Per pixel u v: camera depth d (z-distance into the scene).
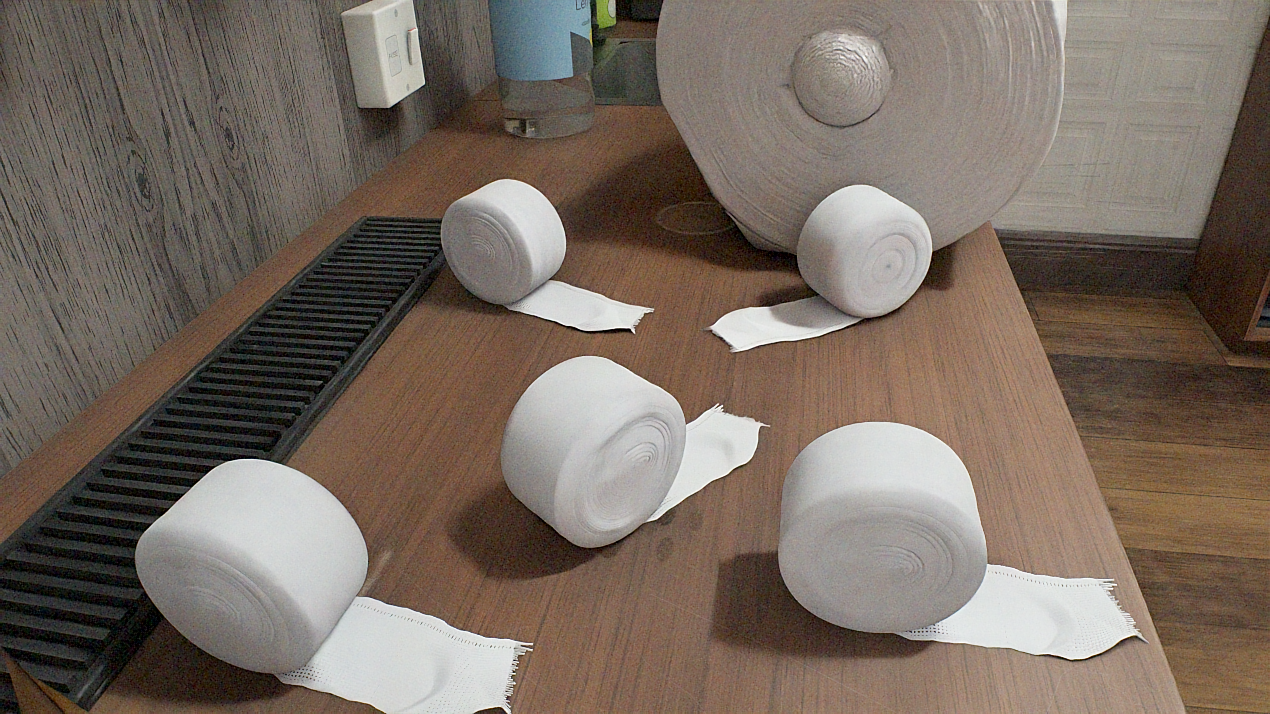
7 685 0.324
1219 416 1.933
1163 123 2.245
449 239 0.575
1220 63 2.141
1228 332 2.175
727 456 0.437
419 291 0.599
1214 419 1.924
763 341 0.534
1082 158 2.335
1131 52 2.172
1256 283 2.050
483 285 0.580
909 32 0.518
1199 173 2.292
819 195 0.592
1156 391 2.028
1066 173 2.364
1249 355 2.147
